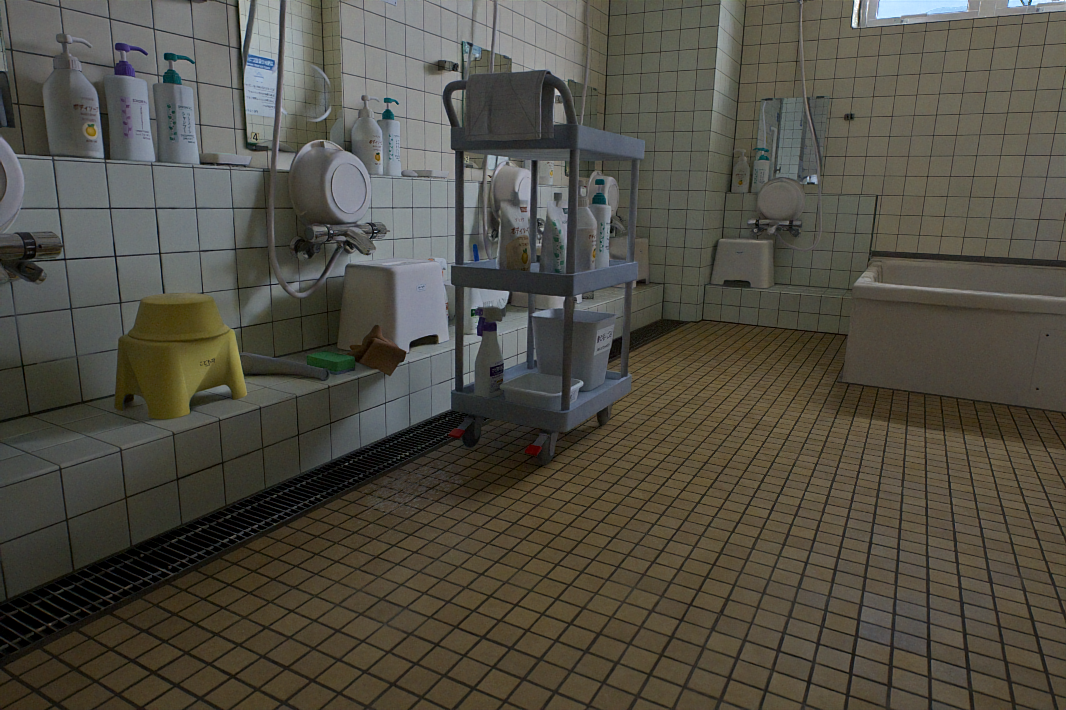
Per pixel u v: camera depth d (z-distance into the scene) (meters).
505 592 1.149
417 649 1.000
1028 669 0.990
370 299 1.933
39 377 1.367
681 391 2.389
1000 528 1.425
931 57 3.442
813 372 2.707
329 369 1.742
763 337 3.385
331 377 1.714
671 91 3.595
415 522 1.386
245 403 1.488
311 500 1.475
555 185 3.390
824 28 3.645
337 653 0.987
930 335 2.395
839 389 2.466
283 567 1.209
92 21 1.463
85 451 1.197
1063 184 3.280
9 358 1.316
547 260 1.620
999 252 3.448
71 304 1.403
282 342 1.892
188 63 1.661
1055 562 1.294
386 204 2.190
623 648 1.014
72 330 1.410
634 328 3.472
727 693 0.926
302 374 1.697
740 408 2.209
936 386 2.414
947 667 0.990
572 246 1.566
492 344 1.793
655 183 3.720
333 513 1.416
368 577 1.184
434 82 2.479
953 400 2.362
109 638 1.007
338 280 2.048
